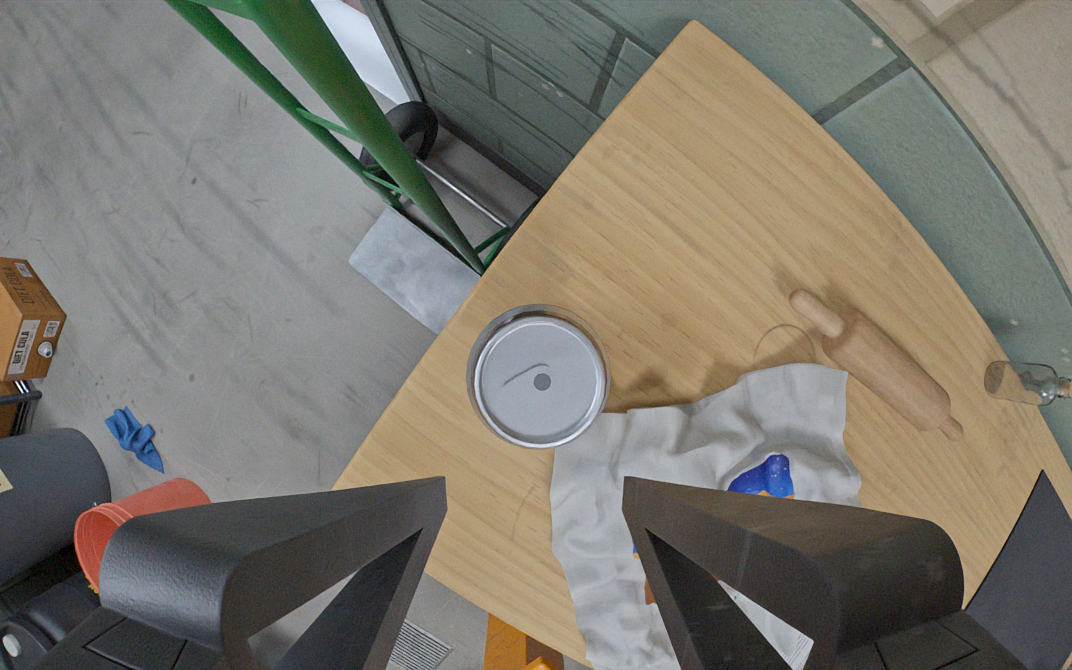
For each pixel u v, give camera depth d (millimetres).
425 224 1184
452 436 302
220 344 1144
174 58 1116
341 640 62
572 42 481
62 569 962
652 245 310
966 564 337
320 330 1166
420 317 1177
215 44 357
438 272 1180
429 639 1186
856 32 234
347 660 59
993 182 236
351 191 1169
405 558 82
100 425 1108
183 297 1134
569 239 306
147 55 1106
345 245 1170
